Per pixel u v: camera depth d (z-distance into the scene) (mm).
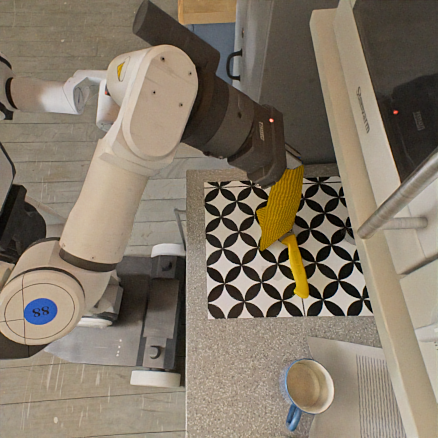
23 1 2608
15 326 342
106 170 367
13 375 1543
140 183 385
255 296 749
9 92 763
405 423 302
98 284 390
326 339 712
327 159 905
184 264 1549
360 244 363
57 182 1959
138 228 1826
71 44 2425
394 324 322
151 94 334
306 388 671
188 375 689
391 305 329
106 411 1473
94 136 2094
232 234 813
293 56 617
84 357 1403
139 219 1849
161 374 1347
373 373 686
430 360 284
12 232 669
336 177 874
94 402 1488
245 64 933
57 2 2604
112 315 1328
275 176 463
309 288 755
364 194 380
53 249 404
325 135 816
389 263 346
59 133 2106
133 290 1512
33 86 760
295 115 750
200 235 817
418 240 291
